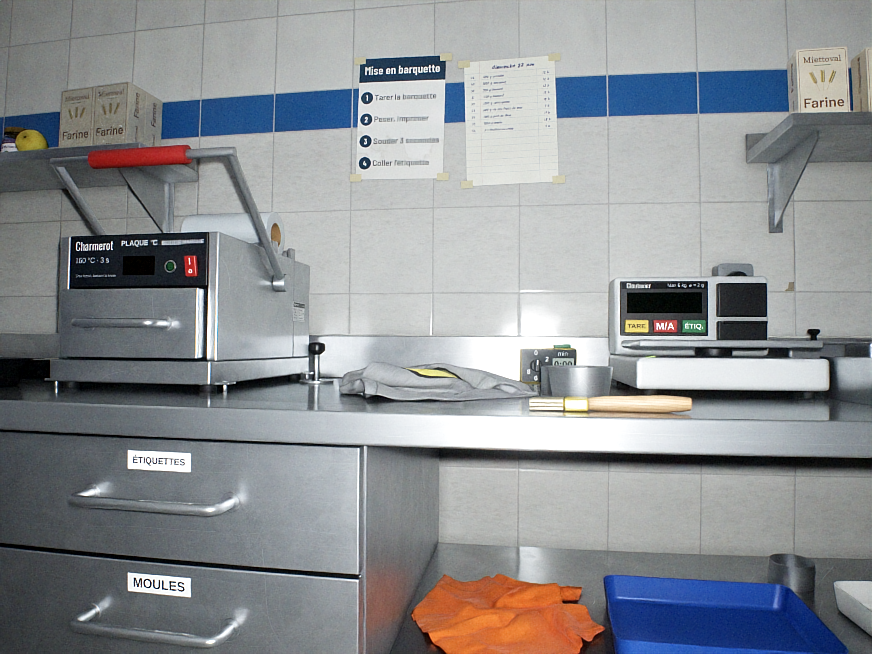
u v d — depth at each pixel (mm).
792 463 1281
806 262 1288
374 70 1444
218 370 979
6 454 801
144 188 1413
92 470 780
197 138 1510
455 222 1406
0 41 1612
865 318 1266
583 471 1347
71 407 767
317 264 1453
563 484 1353
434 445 695
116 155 994
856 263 1272
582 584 1123
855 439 627
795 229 1293
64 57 1578
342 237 1446
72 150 1295
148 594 763
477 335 1387
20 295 1577
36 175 1431
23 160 1314
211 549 752
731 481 1299
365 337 1415
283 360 1248
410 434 699
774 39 1309
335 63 1461
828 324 1278
